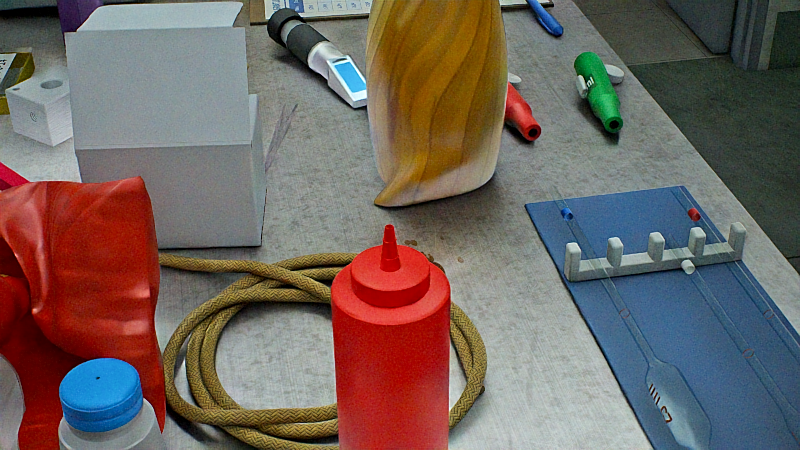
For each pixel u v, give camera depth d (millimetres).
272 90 1050
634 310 765
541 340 746
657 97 2875
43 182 718
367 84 874
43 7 1201
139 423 562
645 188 900
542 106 1017
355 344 521
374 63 849
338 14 1182
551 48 1118
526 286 795
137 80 780
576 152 949
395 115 848
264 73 1080
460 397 682
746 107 2825
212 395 696
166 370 712
